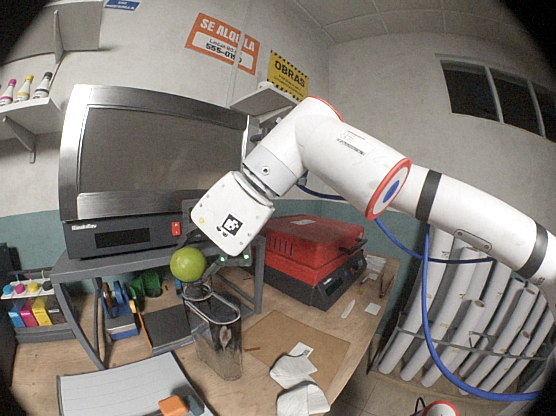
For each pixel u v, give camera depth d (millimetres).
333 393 279
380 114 1170
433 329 706
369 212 160
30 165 185
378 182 138
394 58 930
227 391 276
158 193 297
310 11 835
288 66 995
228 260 279
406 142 1073
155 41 398
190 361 339
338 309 628
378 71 1072
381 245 1305
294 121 207
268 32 791
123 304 434
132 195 259
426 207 180
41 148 211
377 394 738
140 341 345
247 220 248
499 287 481
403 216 1167
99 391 128
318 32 1115
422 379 686
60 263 174
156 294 581
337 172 171
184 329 419
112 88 171
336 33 1078
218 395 260
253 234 256
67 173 153
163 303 545
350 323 542
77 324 168
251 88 848
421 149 1001
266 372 347
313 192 289
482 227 119
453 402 370
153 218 313
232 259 279
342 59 1263
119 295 398
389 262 1118
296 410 228
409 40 756
